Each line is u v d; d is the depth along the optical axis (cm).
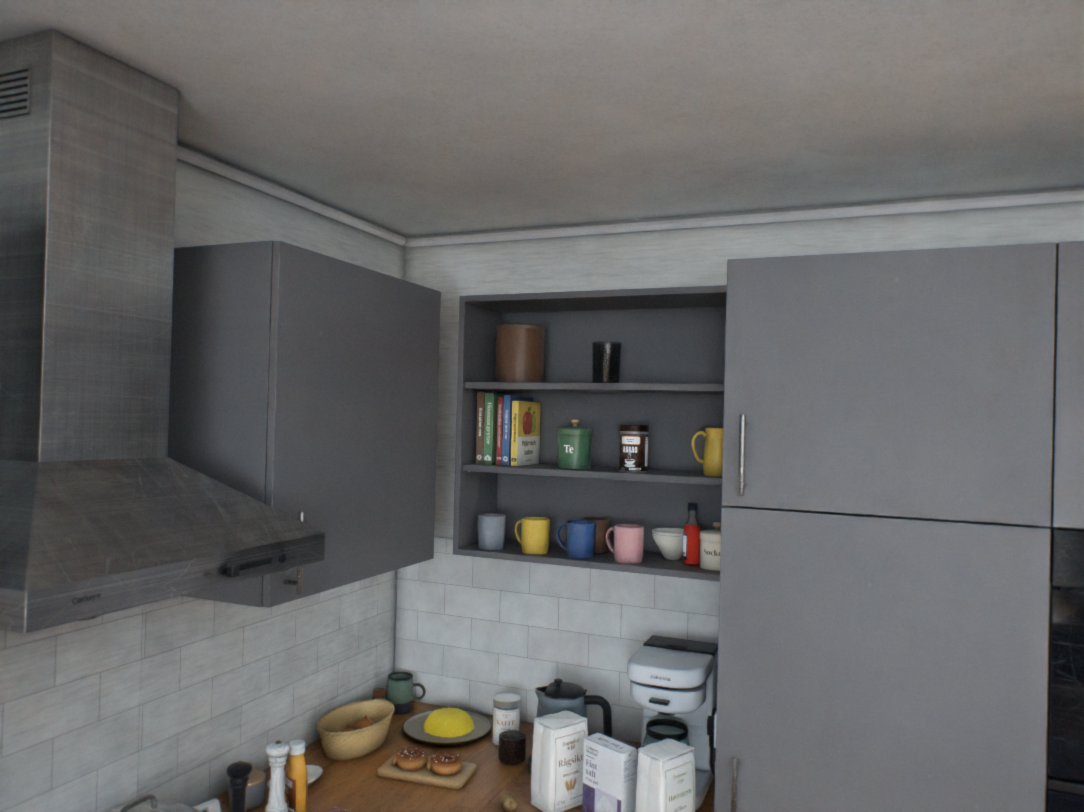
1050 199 196.3
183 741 185.5
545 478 246.9
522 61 134.2
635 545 212.9
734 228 228.2
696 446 229.1
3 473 125.6
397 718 249.4
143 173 142.7
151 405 145.3
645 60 132.7
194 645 188.0
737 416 167.7
